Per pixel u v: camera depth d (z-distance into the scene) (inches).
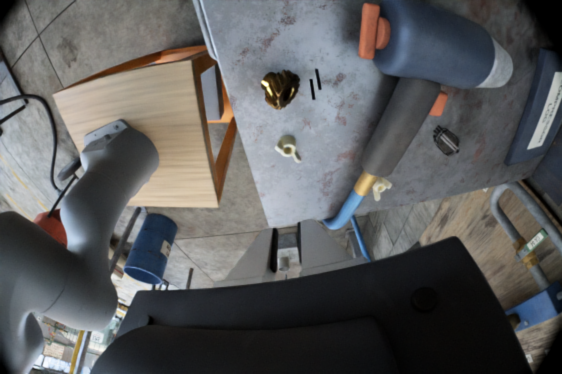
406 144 6.72
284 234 75.09
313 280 2.09
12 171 48.06
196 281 109.54
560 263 6.94
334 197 11.25
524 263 9.57
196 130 15.77
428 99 5.39
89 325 7.98
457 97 6.77
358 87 7.01
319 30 5.61
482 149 8.63
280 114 7.87
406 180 10.41
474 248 19.72
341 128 8.29
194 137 16.21
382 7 4.14
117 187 12.36
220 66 6.48
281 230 73.33
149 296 2.71
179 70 12.29
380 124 6.99
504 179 10.35
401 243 44.73
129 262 51.66
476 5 3.79
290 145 8.23
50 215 37.32
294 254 73.58
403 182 10.51
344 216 10.33
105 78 11.77
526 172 9.75
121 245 51.66
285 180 10.32
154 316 2.35
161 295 2.66
